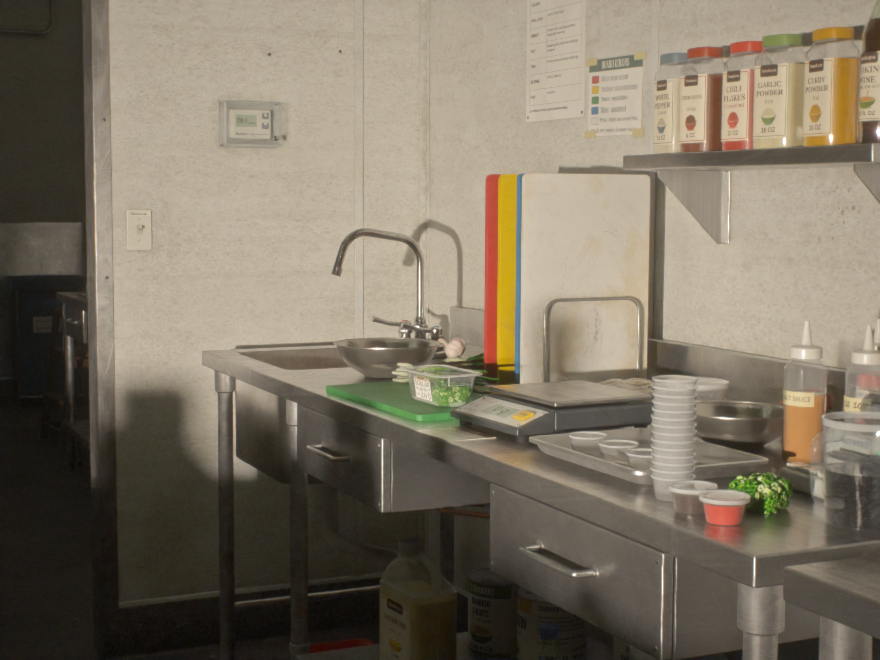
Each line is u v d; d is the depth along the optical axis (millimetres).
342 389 2938
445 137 4159
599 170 3378
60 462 7001
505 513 2220
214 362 3687
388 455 2687
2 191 8934
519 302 2964
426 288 4314
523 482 2140
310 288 4168
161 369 4002
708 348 2953
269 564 4188
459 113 4067
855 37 2558
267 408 3491
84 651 4085
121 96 3890
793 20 2713
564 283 2957
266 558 4183
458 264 4108
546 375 2958
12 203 8966
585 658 3131
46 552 5223
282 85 4079
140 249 3942
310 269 4163
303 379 3200
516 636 3222
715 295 2972
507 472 2188
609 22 3315
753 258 2850
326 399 2920
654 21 3139
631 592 1891
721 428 2275
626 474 2039
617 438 2350
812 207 2681
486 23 3892
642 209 3022
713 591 1855
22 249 9013
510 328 3055
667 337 3140
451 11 4093
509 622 3214
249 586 4168
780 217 2768
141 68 3906
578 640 3097
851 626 1482
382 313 4271
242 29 4016
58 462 7001
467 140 4026
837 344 2630
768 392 2770
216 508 4105
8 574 4916
